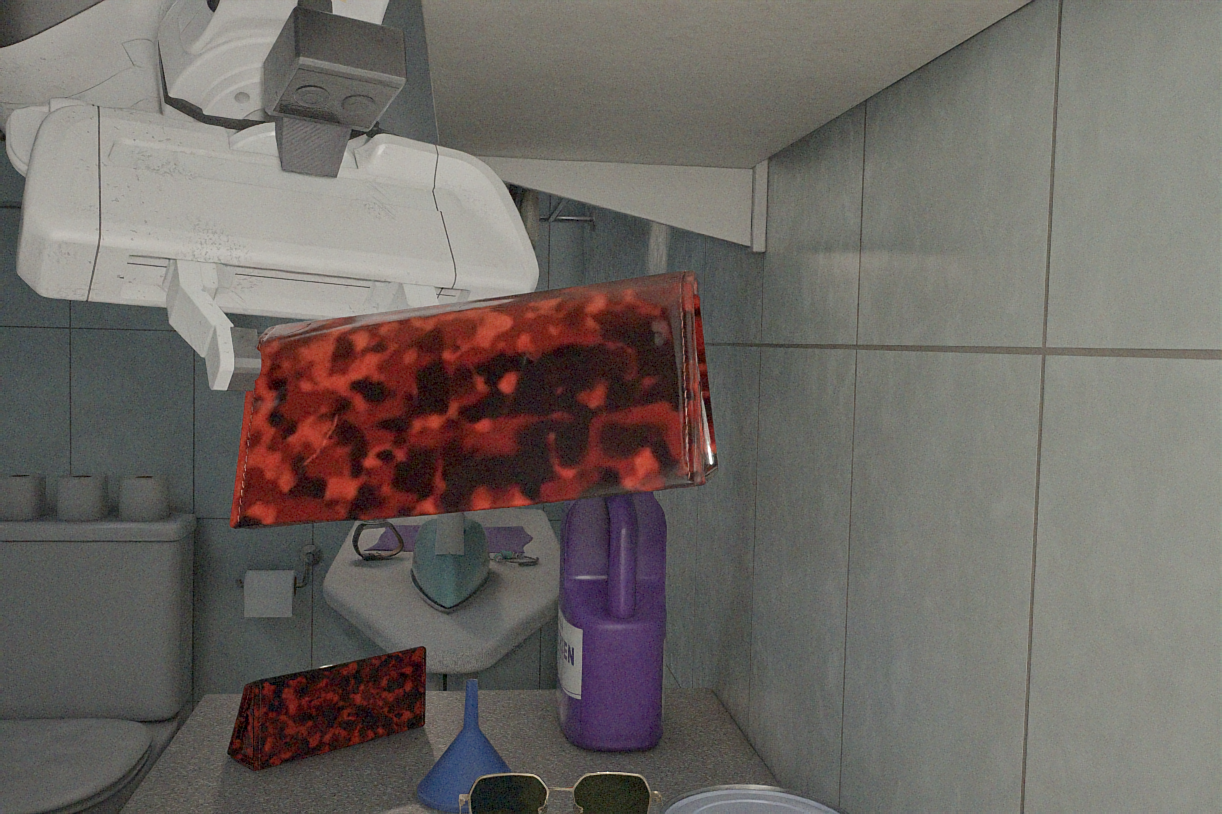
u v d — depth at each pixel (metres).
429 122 2.500
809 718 0.855
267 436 0.412
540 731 1.038
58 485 2.324
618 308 0.399
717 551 1.171
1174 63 0.427
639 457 0.376
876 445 0.727
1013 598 0.544
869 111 0.751
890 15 0.533
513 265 0.495
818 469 0.844
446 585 1.445
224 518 2.496
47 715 2.301
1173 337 0.425
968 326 0.598
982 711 0.574
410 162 0.499
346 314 0.475
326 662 2.544
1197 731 0.407
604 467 0.377
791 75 0.655
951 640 0.611
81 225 0.403
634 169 0.989
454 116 0.802
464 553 1.515
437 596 1.457
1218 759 0.396
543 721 1.066
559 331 0.401
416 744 0.997
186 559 2.386
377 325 0.421
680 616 1.360
